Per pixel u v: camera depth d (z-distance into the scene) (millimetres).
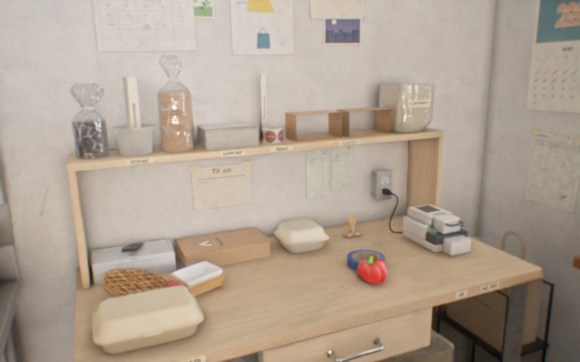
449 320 1827
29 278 1392
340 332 1130
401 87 1570
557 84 1631
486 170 1974
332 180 1720
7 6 1231
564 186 1649
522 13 1732
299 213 1699
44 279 1409
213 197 1557
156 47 1391
